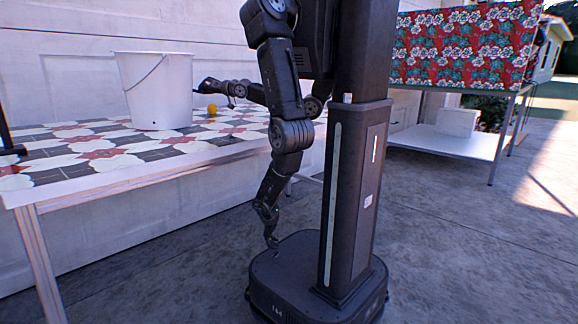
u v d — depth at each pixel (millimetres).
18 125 1145
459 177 2697
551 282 1413
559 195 2366
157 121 1027
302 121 700
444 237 1755
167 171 774
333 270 904
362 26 690
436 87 2606
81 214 1383
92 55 1259
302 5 741
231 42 1721
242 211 2007
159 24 1419
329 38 776
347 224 844
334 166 811
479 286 1374
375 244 1671
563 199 2296
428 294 1318
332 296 934
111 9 1276
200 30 1571
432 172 2808
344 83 747
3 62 1077
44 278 637
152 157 756
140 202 1563
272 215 924
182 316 1180
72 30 1192
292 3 733
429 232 1803
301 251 1191
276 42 682
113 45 1304
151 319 1164
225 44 1736
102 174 654
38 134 956
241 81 1169
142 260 1501
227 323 1152
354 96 743
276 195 843
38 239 606
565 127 5011
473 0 3870
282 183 796
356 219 866
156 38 1423
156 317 1173
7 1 1049
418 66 2650
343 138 771
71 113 1255
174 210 1724
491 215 2026
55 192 599
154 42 1421
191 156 804
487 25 2257
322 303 937
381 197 2261
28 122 1164
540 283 1404
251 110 1512
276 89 687
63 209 1319
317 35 739
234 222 1868
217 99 1745
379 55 768
